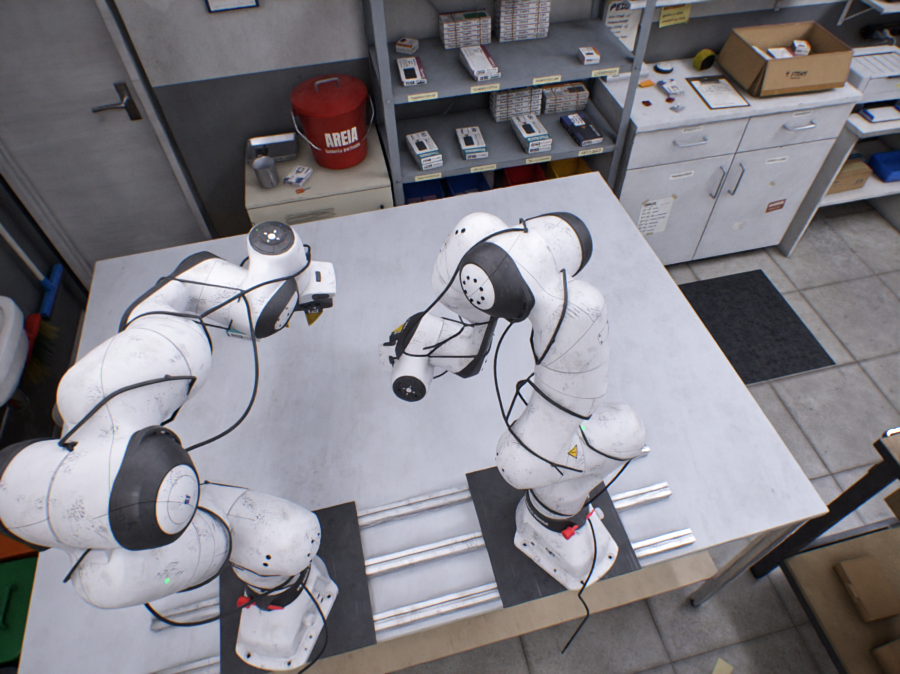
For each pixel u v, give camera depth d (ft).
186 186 7.821
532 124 7.372
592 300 2.550
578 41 6.887
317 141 6.780
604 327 2.616
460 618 3.739
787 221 9.096
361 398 4.805
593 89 8.003
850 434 7.577
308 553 2.767
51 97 6.736
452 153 7.274
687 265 9.621
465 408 4.723
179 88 6.826
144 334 2.109
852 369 8.230
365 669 5.331
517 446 2.965
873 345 8.493
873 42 8.555
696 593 6.133
